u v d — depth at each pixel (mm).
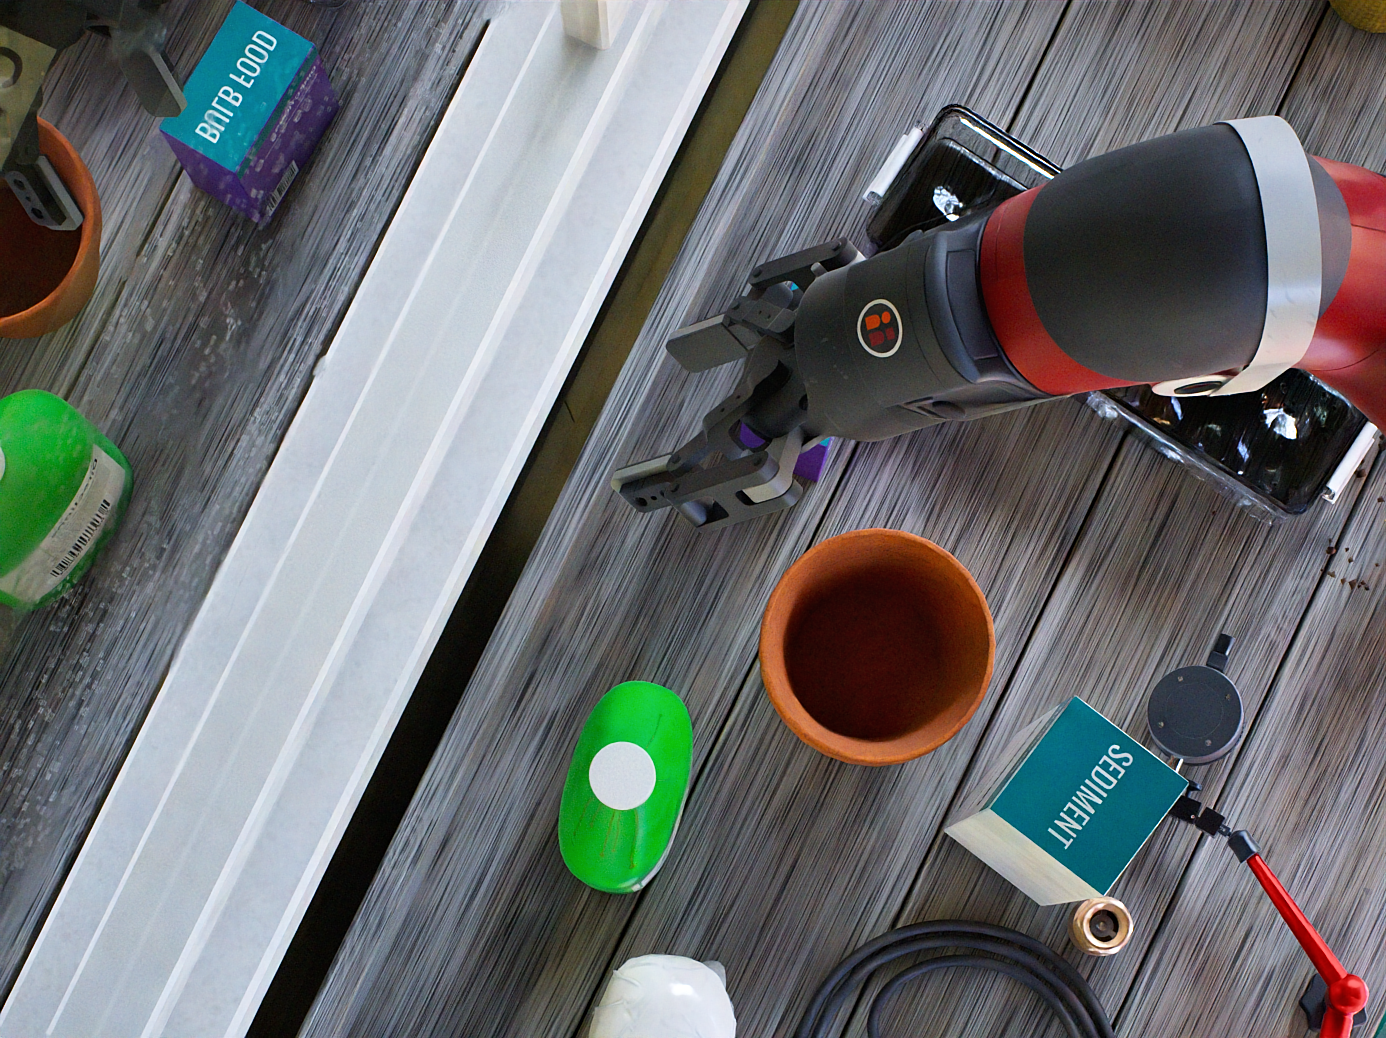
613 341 1952
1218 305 1113
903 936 1713
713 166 2059
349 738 1566
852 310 1185
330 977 1646
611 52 1553
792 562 1736
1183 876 1730
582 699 1729
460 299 1542
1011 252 1161
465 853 1721
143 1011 1512
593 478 1668
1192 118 1758
